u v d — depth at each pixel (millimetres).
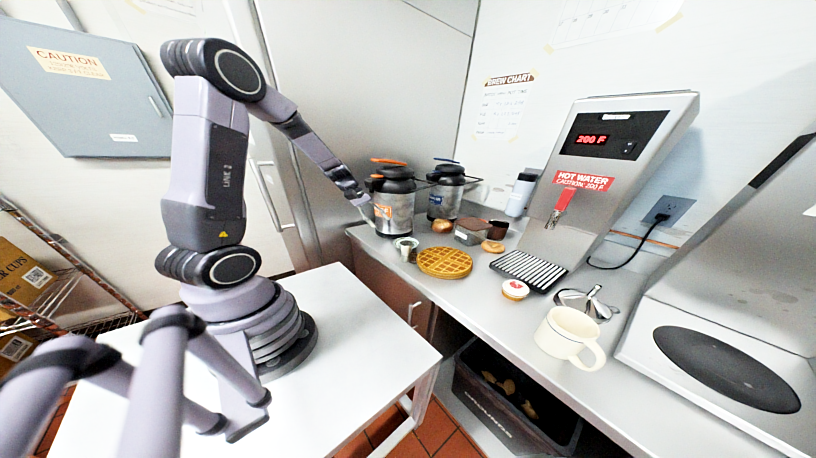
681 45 521
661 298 540
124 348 490
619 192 466
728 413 315
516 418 597
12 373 106
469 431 796
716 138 530
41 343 1050
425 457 803
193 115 270
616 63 608
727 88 496
